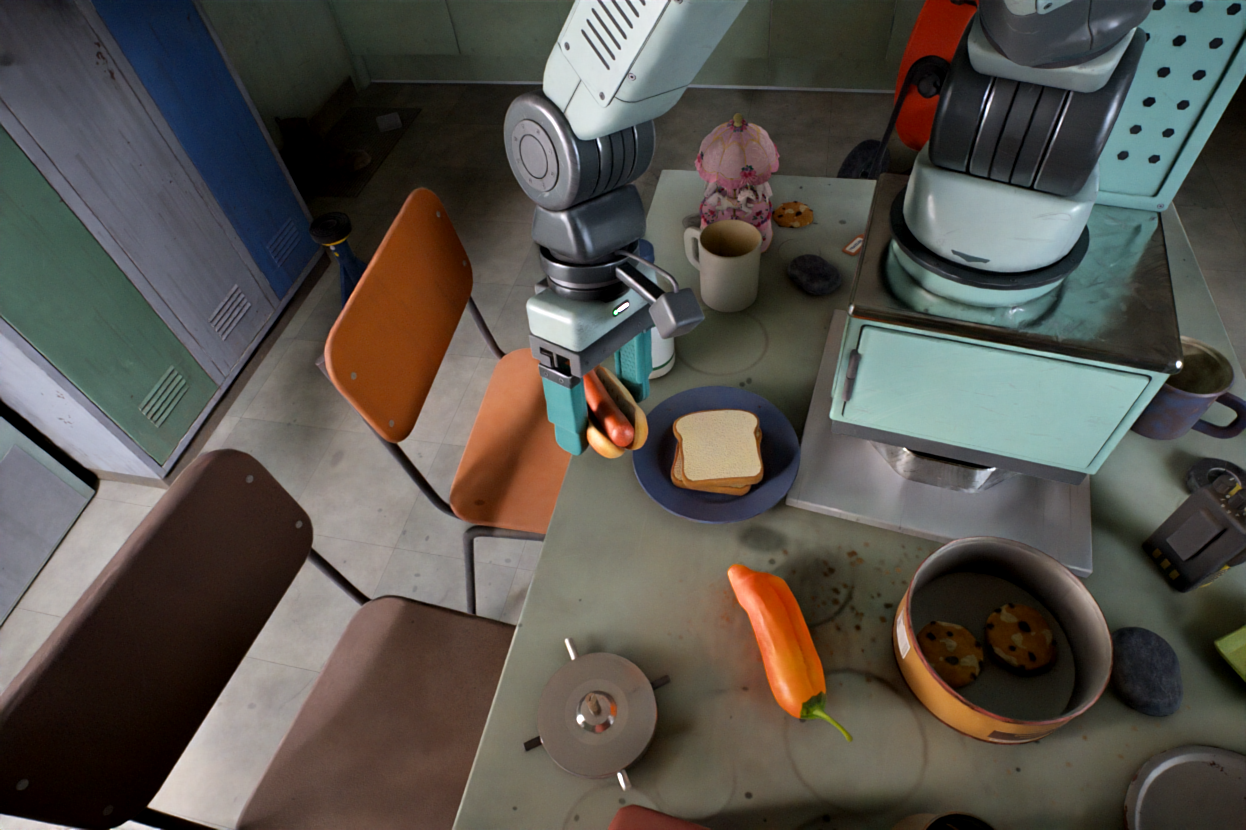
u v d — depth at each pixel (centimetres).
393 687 98.6
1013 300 58.0
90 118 146.7
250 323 198.5
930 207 57.0
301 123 259.2
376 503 172.3
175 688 76.2
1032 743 61.3
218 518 79.2
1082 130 46.8
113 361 158.4
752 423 81.4
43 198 139.4
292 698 144.3
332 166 263.7
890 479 77.1
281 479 179.3
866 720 63.7
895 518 74.2
